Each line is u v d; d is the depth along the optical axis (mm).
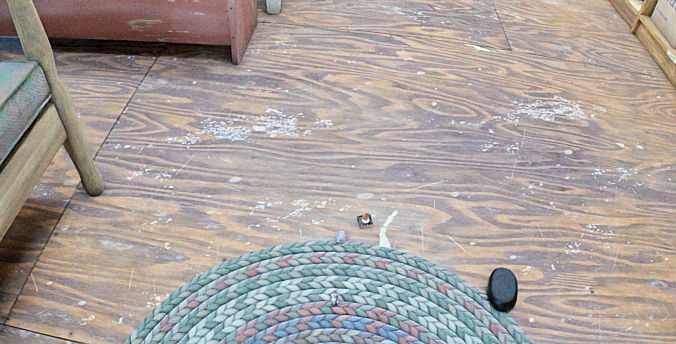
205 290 894
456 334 863
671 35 1599
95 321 827
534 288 942
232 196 1073
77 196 1037
